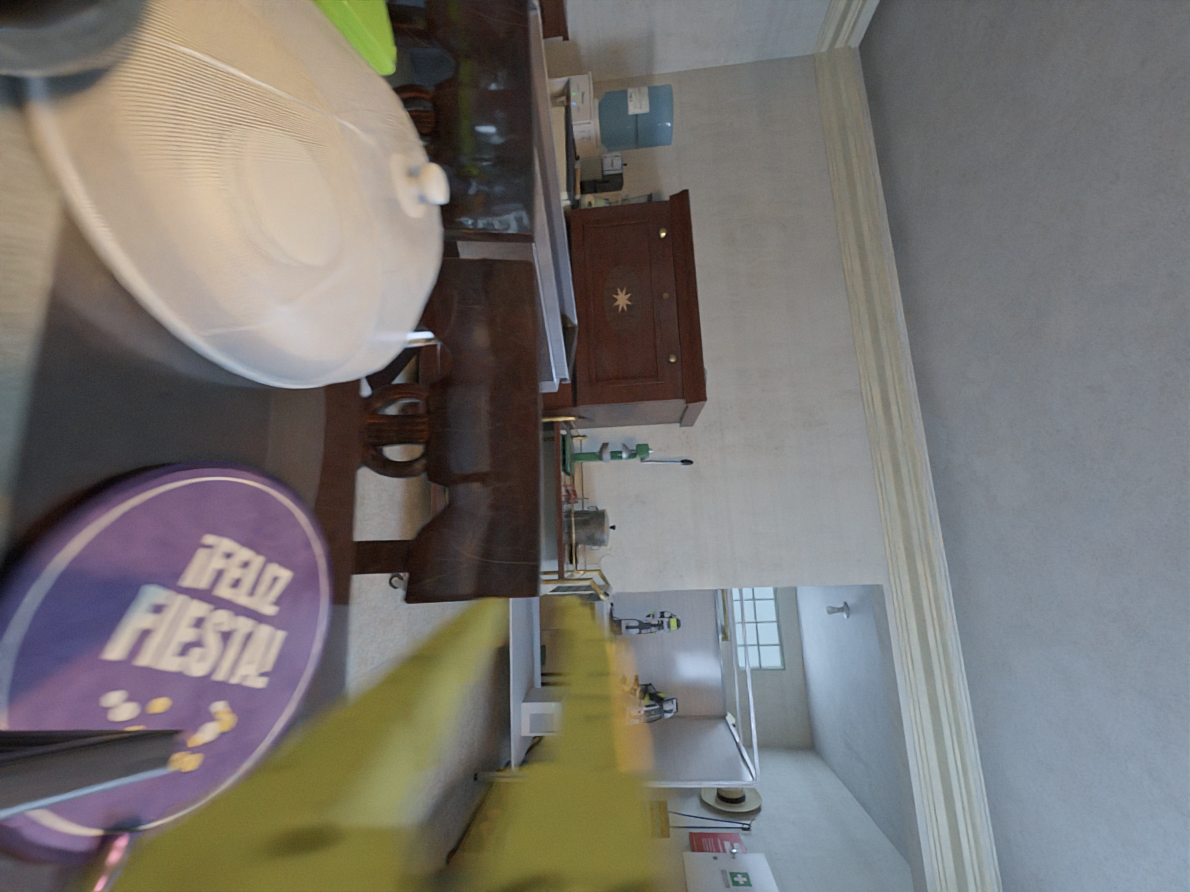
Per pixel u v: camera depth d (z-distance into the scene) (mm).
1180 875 1208
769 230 2482
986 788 1887
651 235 2038
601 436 2374
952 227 1902
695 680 3476
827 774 3419
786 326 2382
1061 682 1521
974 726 1936
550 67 2658
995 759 1829
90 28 179
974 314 1809
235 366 325
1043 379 1525
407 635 2000
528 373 642
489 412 631
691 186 2571
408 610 2020
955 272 1899
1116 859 1373
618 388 1937
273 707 339
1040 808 1631
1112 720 1362
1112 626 1347
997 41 1632
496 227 630
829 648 3389
